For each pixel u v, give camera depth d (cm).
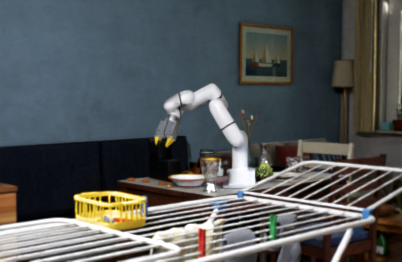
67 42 440.9
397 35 622.7
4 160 400.6
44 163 419.0
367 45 608.0
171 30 503.2
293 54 606.0
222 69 543.3
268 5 578.8
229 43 547.5
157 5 492.6
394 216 444.0
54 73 435.3
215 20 535.0
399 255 448.5
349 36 650.1
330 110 650.1
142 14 483.3
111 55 466.0
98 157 448.2
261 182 228.2
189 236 170.7
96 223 168.8
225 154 529.2
